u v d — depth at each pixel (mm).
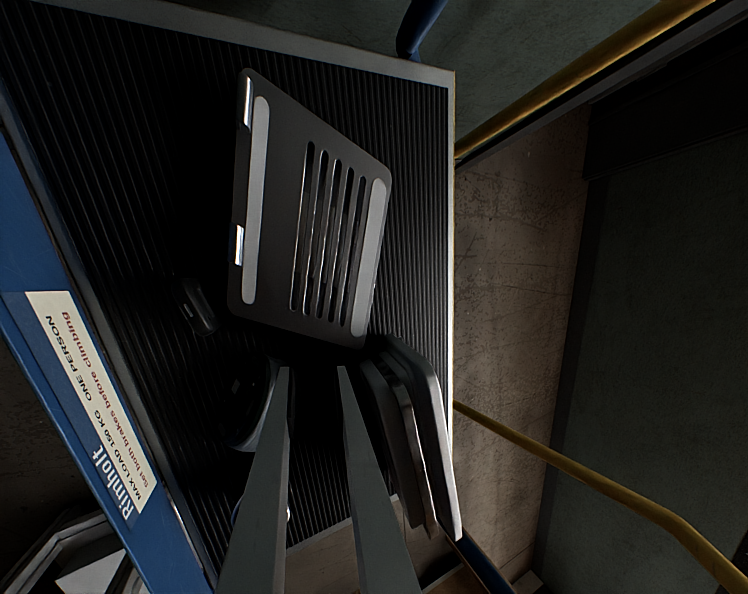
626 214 1401
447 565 1904
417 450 276
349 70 277
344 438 118
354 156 267
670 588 1564
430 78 318
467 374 1480
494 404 1661
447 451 277
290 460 363
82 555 723
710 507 1335
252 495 84
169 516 298
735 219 1090
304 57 259
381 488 94
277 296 269
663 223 1282
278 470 92
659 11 304
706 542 362
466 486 1756
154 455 291
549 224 1462
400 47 304
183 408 289
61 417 188
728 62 985
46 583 854
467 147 570
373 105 295
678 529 389
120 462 237
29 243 194
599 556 1928
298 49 256
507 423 1779
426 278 385
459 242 1226
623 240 1434
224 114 242
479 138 540
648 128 1207
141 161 226
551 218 1457
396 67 298
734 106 992
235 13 376
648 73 1168
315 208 271
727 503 1278
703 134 1070
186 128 234
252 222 243
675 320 1313
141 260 243
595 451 1800
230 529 350
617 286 1500
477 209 1223
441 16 419
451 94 334
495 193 1245
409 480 322
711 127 1049
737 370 1166
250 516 80
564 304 1718
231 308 254
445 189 361
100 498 207
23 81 190
